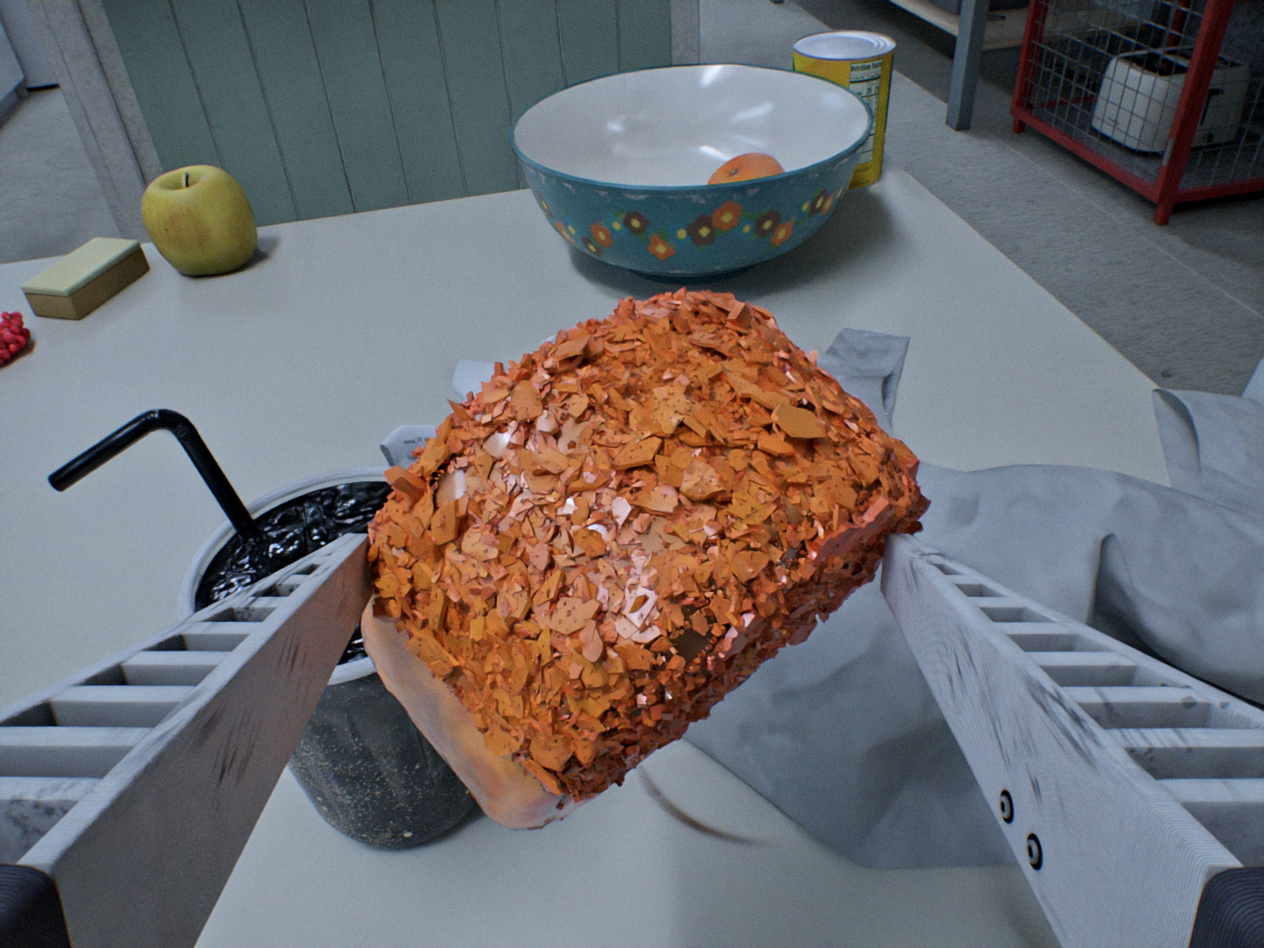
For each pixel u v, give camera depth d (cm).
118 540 49.1
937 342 58.7
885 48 72.0
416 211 79.1
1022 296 62.3
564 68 167.1
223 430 56.2
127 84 155.3
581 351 14.7
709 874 33.2
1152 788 8.1
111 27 149.8
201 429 56.4
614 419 14.6
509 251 72.2
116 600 45.7
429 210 79.1
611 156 74.1
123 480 53.0
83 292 67.9
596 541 13.8
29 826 8.2
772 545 14.0
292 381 59.9
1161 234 227.7
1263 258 215.7
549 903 32.8
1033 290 62.8
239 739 10.6
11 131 346.2
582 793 14.9
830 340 59.6
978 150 274.4
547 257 71.0
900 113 301.5
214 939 32.5
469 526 14.5
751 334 16.8
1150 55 251.5
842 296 63.8
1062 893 9.4
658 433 14.4
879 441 16.3
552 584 13.8
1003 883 32.3
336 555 14.9
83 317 68.3
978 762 11.7
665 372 15.1
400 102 165.0
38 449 55.9
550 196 60.7
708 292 18.3
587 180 56.9
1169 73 239.2
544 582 14.0
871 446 15.8
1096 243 226.1
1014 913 31.5
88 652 43.2
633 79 73.3
